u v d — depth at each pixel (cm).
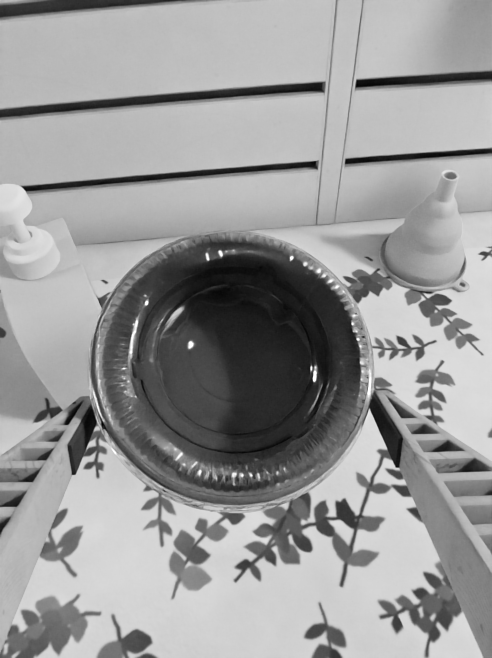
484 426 38.7
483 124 45.0
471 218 53.0
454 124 44.8
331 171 47.8
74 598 32.6
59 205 48.4
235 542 34.4
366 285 47.8
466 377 41.3
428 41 38.7
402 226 47.9
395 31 37.9
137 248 52.2
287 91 42.5
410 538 34.1
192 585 32.8
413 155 48.7
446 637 30.5
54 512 10.9
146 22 36.0
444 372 41.7
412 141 45.9
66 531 35.2
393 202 51.6
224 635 31.0
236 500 12.0
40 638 31.3
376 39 38.3
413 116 43.9
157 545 34.5
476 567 8.3
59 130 42.2
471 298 46.4
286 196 49.8
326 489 36.2
